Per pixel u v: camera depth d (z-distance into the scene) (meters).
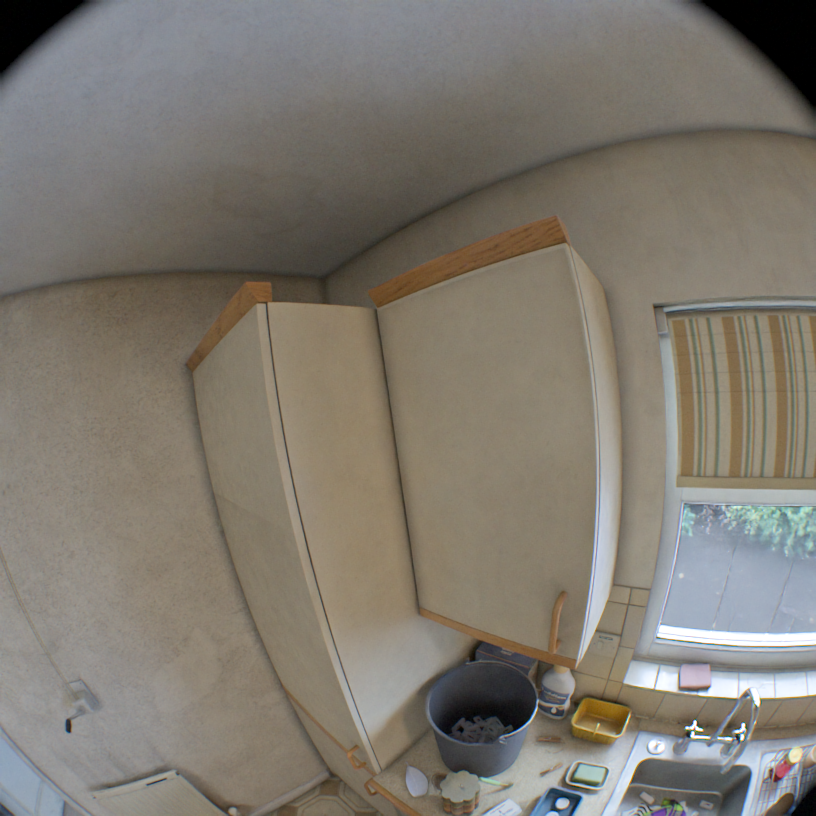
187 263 0.818
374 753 0.648
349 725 0.641
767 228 0.239
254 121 0.357
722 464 0.479
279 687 1.093
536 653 0.520
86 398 0.679
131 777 0.533
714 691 0.433
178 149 0.353
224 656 0.952
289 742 1.084
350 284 1.152
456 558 0.628
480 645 0.921
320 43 0.211
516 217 0.668
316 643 0.603
